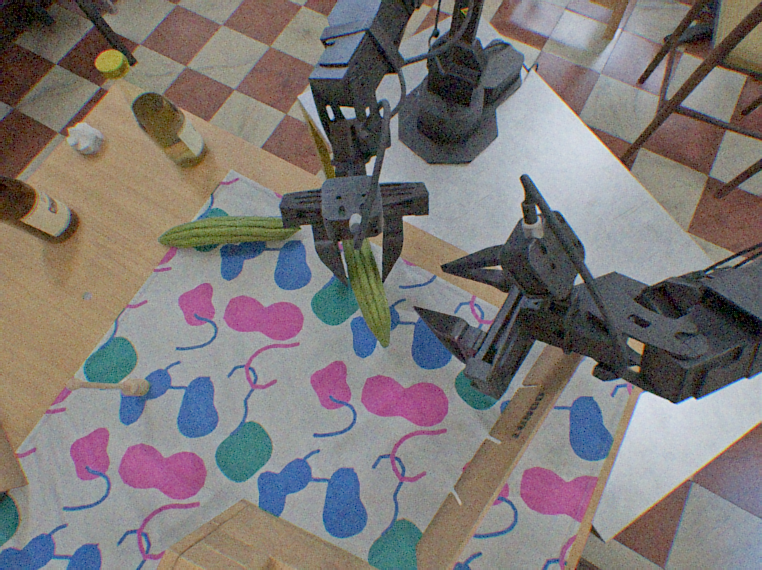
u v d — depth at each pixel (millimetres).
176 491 446
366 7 331
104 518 440
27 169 1471
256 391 475
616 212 732
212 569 296
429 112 712
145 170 570
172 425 466
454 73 662
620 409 457
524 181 207
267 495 442
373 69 335
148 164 573
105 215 551
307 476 446
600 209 735
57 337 502
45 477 454
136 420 469
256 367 483
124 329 502
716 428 621
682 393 258
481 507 323
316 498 440
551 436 451
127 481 450
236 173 563
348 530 430
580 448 446
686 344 248
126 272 525
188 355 490
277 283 514
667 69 1268
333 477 445
